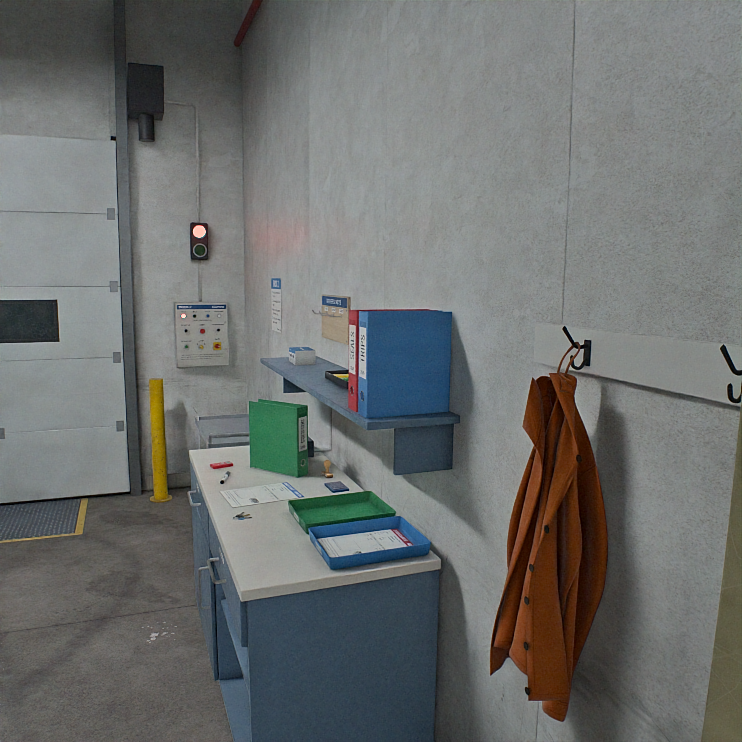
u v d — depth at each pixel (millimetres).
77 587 3675
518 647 1400
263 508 2461
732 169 1048
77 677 2830
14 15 4587
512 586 1438
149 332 5261
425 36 2087
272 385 4577
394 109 2352
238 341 5535
